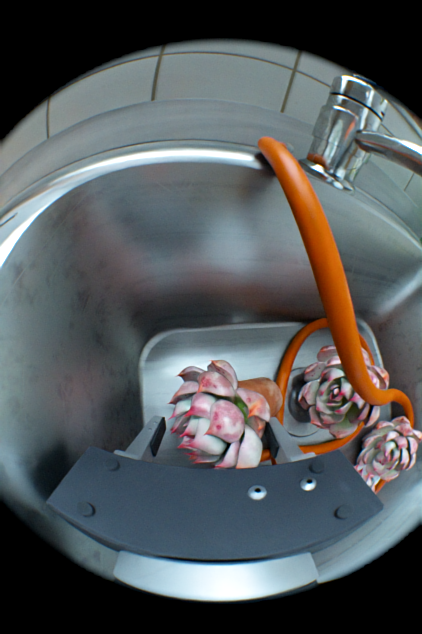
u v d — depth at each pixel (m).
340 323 0.068
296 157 0.144
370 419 0.105
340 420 0.134
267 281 0.157
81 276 0.080
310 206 0.057
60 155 0.077
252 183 0.078
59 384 0.058
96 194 0.059
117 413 0.114
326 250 0.059
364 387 0.080
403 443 0.095
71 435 0.054
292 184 0.058
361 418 0.112
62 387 0.059
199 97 0.077
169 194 0.078
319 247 0.060
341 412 0.126
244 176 0.074
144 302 0.151
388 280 0.167
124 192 0.069
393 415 0.178
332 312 0.068
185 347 0.203
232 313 0.200
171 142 0.111
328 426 0.149
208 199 0.085
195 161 0.064
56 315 0.062
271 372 0.202
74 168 0.070
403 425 0.111
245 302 0.183
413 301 0.162
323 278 0.064
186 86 0.058
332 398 0.143
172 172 0.067
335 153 0.066
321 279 0.065
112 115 0.064
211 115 0.095
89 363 0.089
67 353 0.069
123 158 0.068
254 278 0.152
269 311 0.206
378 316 0.231
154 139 0.113
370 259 0.134
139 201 0.077
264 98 0.077
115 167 0.057
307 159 0.088
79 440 0.059
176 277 0.139
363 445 0.148
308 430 0.171
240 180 0.076
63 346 0.066
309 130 0.103
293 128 0.105
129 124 0.084
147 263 0.119
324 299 0.069
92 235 0.074
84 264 0.079
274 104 0.084
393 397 0.107
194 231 0.104
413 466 0.081
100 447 0.075
